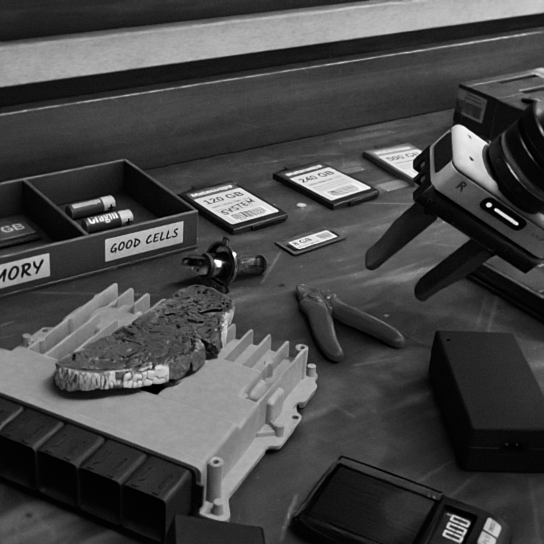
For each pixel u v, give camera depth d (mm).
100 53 1000
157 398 661
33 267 842
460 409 692
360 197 1060
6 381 666
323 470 674
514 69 1396
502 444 673
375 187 1100
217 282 876
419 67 1281
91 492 621
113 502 620
